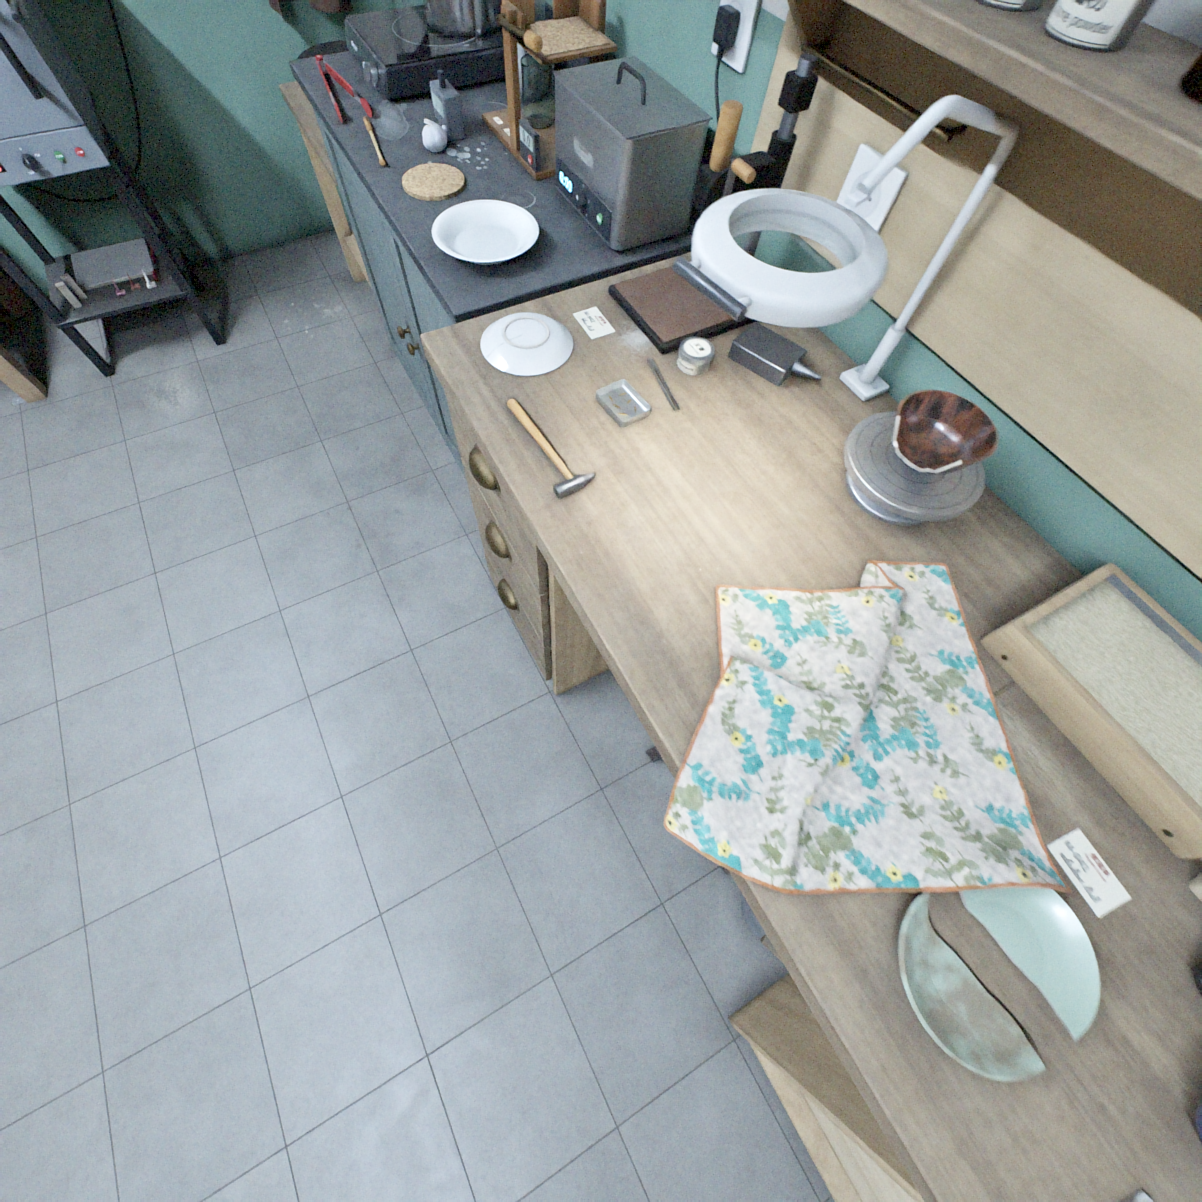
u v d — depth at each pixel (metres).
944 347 0.718
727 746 0.578
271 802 1.337
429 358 0.867
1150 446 0.573
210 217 2.166
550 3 1.168
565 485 0.712
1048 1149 0.444
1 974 1.163
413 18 1.242
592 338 0.868
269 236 2.313
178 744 1.391
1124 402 0.577
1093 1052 0.474
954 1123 0.449
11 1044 1.112
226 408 1.912
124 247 1.937
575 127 0.903
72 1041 1.118
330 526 1.706
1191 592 0.610
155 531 1.675
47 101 1.326
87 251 1.920
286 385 1.973
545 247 0.974
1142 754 0.540
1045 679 0.594
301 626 1.550
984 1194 0.430
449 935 1.225
